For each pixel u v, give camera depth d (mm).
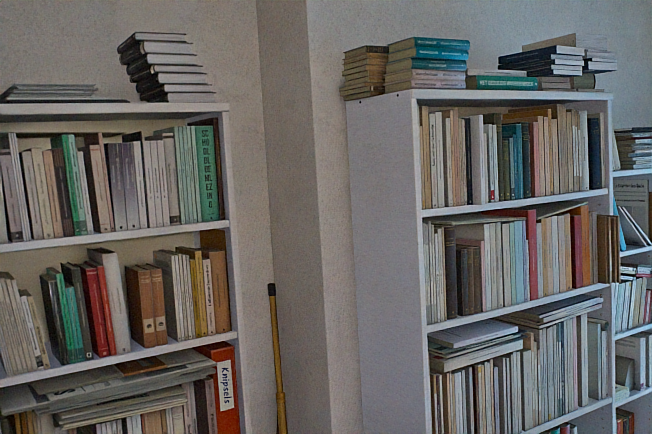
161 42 1532
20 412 1404
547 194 1846
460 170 1658
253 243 2009
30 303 1399
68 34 1686
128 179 1504
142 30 1791
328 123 1783
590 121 1952
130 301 1618
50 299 1431
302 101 1795
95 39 1724
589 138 1963
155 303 1555
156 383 1532
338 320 1832
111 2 1742
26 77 1637
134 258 1780
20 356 1395
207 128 1603
